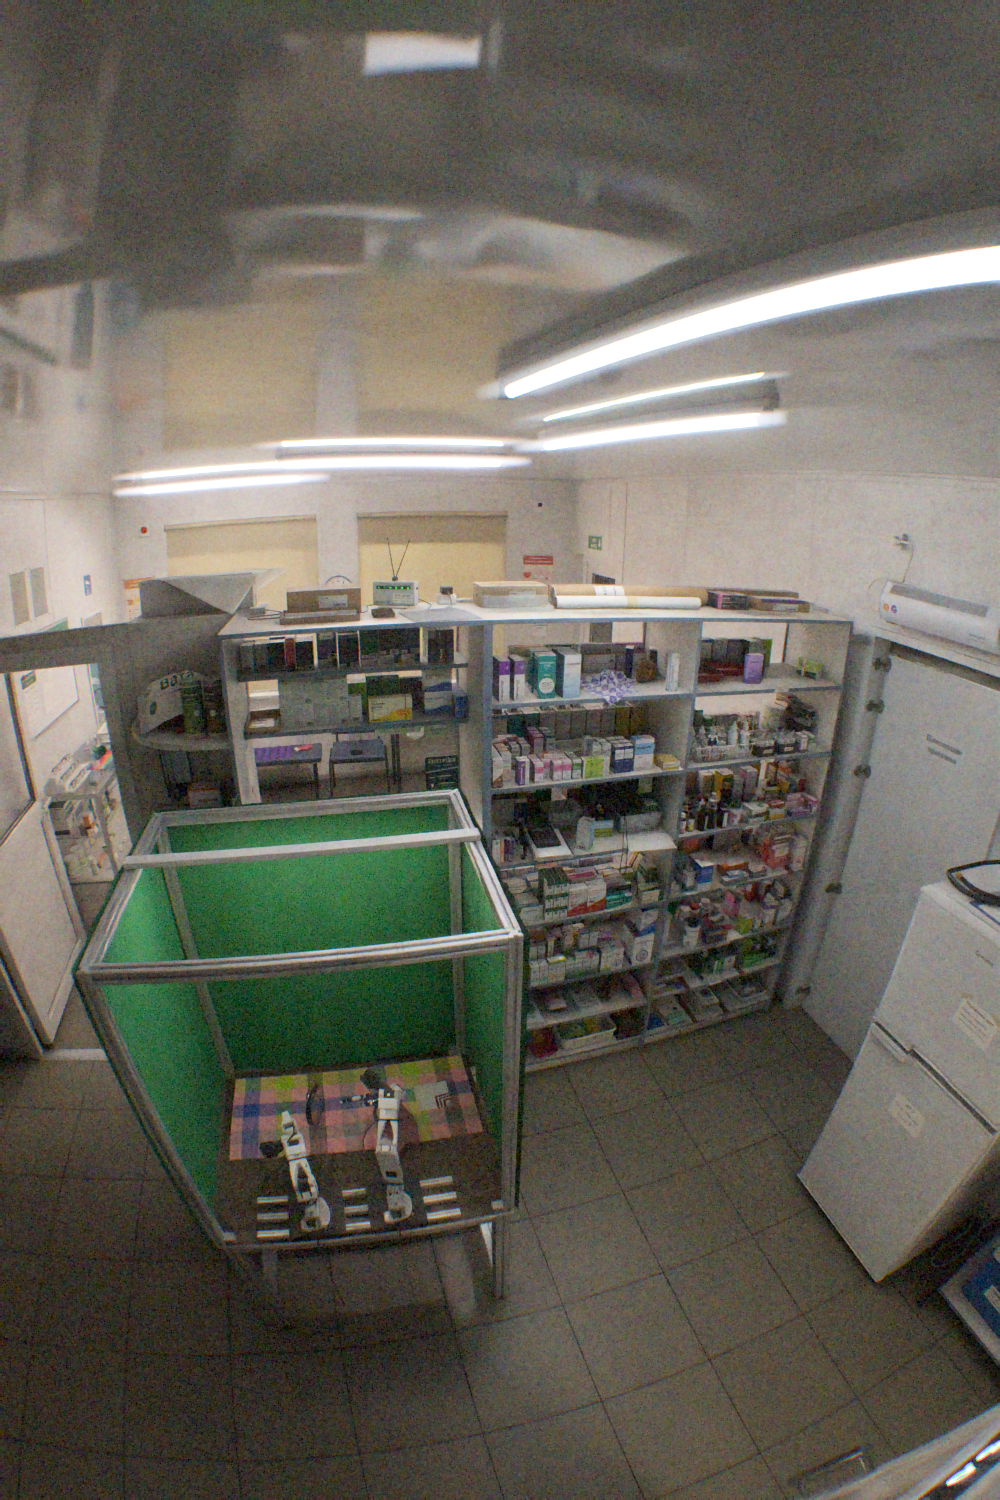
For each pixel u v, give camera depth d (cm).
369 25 21.6
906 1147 159.6
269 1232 132.7
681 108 30.0
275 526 506.2
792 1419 120.1
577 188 44.1
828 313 67.9
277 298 70.7
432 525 546.2
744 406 136.1
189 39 19.4
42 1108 218.4
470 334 95.4
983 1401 103.9
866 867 271.3
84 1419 98.3
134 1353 128.6
